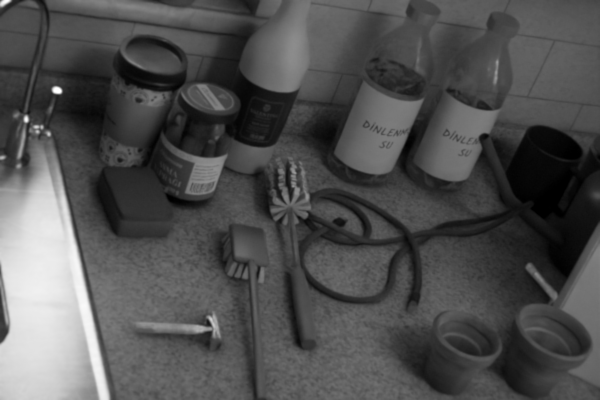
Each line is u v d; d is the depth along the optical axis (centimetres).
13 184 146.8
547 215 180.7
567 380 151.2
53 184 149.2
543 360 141.1
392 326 148.7
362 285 153.3
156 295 139.4
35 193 146.8
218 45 165.6
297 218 158.8
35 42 157.1
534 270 166.5
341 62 173.3
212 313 136.9
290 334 141.4
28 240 139.6
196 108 147.0
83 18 157.1
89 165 155.1
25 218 142.5
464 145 172.1
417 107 166.5
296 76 157.3
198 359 133.3
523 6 177.1
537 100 188.7
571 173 174.3
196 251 148.1
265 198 161.7
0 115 157.6
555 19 180.3
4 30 154.8
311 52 170.8
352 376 139.1
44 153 153.7
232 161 163.5
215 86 152.4
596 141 182.8
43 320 130.1
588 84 189.9
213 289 143.5
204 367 132.6
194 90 150.0
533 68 184.6
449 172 174.4
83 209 147.7
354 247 159.3
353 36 171.3
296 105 173.7
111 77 163.5
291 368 136.9
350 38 171.4
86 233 144.2
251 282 142.2
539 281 165.2
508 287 163.2
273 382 134.1
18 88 158.6
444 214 172.6
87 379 125.3
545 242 175.3
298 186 158.8
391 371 141.9
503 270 166.1
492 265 166.2
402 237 163.3
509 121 189.5
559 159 173.3
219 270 146.6
